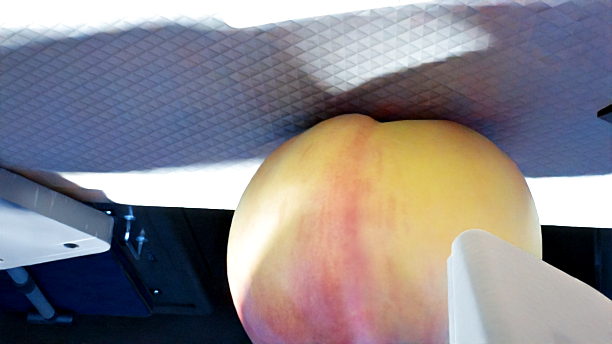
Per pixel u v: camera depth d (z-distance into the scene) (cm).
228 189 39.8
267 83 31.8
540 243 31.6
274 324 30.1
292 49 29.9
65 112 34.6
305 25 28.8
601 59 29.3
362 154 30.0
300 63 30.6
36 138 36.5
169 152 36.8
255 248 30.4
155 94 33.0
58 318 239.7
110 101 33.6
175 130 35.2
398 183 29.5
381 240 29.0
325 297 28.9
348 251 28.9
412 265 29.1
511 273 7.9
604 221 40.2
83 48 30.7
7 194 38.9
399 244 29.0
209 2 28.1
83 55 31.1
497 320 7.2
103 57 31.1
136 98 33.3
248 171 37.8
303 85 31.8
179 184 39.7
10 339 251.5
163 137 35.8
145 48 30.5
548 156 35.1
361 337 29.3
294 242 29.4
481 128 33.6
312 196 29.4
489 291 7.5
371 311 29.2
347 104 32.7
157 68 31.5
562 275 8.4
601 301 8.4
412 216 29.2
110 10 28.8
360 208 29.1
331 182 29.3
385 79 31.1
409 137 30.7
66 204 41.0
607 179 36.4
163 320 251.2
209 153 36.7
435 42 29.1
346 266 28.9
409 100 32.2
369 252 29.0
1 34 30.4
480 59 29.8
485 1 27.2
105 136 36.0
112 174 39.3
